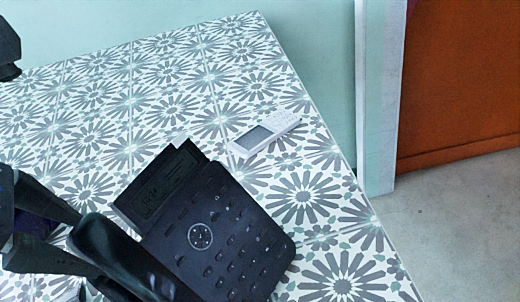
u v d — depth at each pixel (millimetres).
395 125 1526
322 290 554
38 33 864
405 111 1609
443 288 1584
